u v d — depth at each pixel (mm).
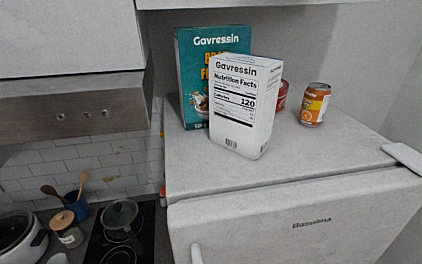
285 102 701
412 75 1049
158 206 1104
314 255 523
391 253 1266
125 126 464
